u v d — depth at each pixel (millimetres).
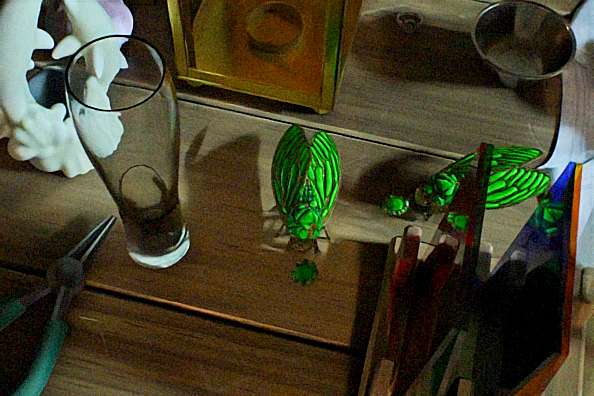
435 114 549
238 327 465
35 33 425
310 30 563
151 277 479
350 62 570
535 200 515
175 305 472
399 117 546
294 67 545
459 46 581
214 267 484
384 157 529
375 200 512
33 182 511
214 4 573
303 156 494
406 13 595
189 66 530
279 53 550
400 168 525
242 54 550
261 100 550
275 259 488
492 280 469
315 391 446
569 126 545
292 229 471
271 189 514
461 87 561
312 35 560
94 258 476
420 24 584
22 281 476
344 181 518
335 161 501
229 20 565
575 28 589
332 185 493
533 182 498
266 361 455
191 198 508
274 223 501
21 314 465
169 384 446
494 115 550
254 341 460
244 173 519
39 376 434
